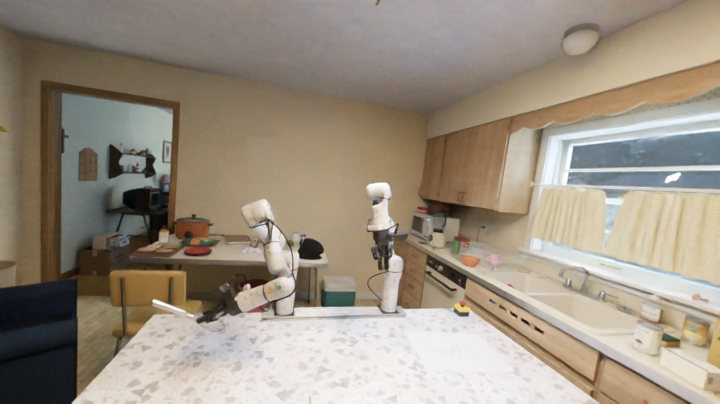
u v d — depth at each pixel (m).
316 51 2.059
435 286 2.452
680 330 1.349
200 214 2.913
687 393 0.896
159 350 1.092
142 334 1.180
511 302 1.625
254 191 3.016
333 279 3.113
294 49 2.066
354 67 2.269
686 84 1.193
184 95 2.748
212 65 2.572
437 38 1.708
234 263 2.166
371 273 3.471
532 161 2.221
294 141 3.055
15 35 2.346
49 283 1.710
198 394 0.902
